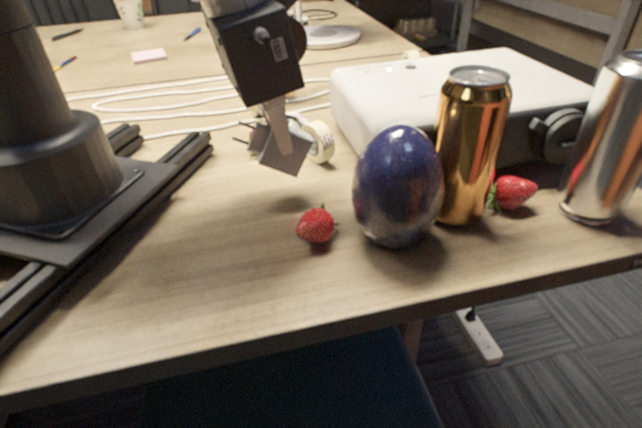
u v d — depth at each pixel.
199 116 0.707
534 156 0.501
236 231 0.453
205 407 0.574
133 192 0.451
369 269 0.398
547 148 0.471
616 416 0.993
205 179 0.543
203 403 0.579
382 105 0.485
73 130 0.402
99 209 0.422
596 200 0.412
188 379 0.610
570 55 2.053
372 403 0.569
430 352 1.153
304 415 0.560
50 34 1.242
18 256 0.379
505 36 2.992
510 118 0.460
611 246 0.410
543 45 2.214
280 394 0.585
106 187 0.427
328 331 0.357
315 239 0.414
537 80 0.528
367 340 0.651
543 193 0.486
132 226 0.454
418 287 0.377
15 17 0.336
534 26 2.254
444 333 1.201
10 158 0.367
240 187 0.524
